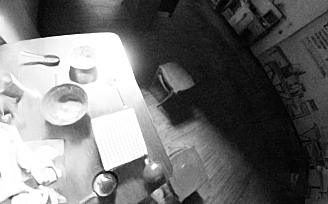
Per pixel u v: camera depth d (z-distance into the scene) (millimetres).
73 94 356
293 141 1755
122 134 338
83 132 344
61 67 378
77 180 288
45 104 283
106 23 1440
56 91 313
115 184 310
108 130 324
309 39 2315
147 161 400
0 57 279
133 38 1548
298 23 2331
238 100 2139
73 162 301
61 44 405
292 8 2385
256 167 1701
